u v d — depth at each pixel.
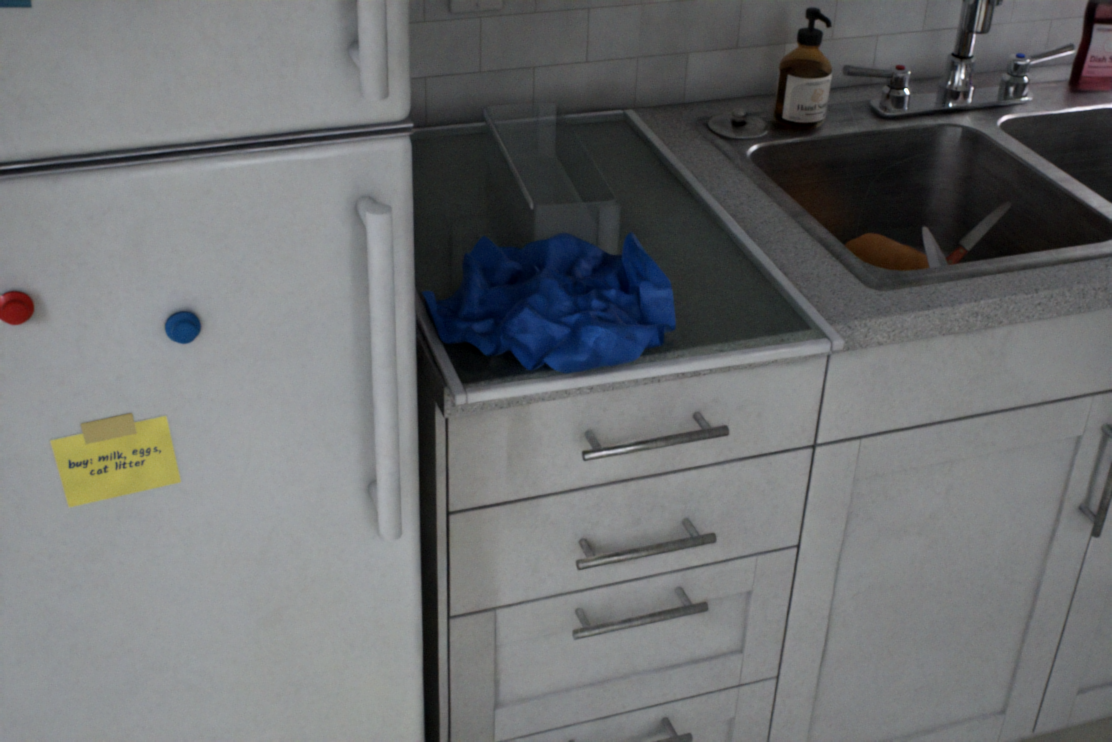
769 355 1.523
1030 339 1.757
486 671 1.746
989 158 2.048
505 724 1.806
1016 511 1.928
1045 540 1.981
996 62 2.262
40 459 1.284
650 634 1.819
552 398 1.519
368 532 1.448
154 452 1.318
